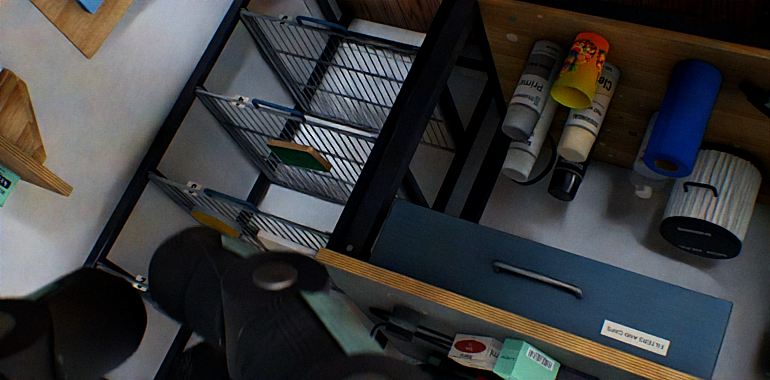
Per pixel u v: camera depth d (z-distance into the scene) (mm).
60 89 1680
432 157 2289
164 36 1907
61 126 1708
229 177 2281
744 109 1655
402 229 1525
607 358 1311
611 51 1666
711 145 1812
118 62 1801
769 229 1981
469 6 1701
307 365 146
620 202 2101
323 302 163
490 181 2121
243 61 2198
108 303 193
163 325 2194
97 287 195
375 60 2475
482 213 2128
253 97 2281
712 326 1319
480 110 2250
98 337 189
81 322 187
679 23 1569
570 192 1845
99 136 1810
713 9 1846
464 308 1403
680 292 1354
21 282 1724
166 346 2231
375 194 1572
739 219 1760
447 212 2208
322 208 2308
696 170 1808
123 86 1834
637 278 1381
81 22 1668
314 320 156
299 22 1937
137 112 1895
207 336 176
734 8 1816
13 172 1497
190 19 1970
